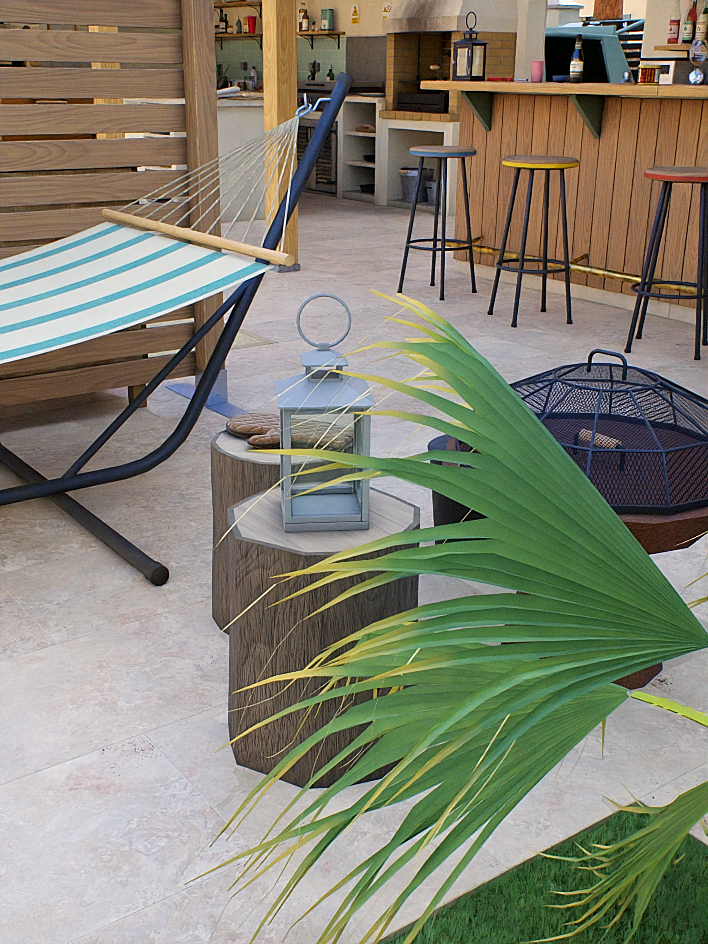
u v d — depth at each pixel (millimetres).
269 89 6251
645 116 5285
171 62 3579
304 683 1800
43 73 3352
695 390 4218
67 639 2340
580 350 4805
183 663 2251
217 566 2361
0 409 3893
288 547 1749
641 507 1898
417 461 864
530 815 1805
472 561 855
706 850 1745
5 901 1611
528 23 8917
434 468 870
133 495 3128
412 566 826
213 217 3738
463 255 6519
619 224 5536
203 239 2902
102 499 3097
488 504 881
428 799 1223
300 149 10864
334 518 1805
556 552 906
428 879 1661
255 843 1733
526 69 9045
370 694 1835
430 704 1295
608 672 890
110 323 2498
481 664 1306
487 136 6166
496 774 1209
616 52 12504
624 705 2120
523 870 1701
